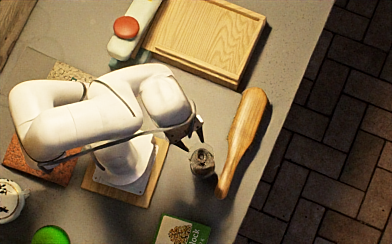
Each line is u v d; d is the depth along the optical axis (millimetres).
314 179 2586
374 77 2672
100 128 1274
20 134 1329
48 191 1761
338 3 2746
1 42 1754
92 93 1319
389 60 2684
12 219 1670
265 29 1842
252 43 1751
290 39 1833
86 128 1262
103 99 1294
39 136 1241
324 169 2593
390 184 2572
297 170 2596
